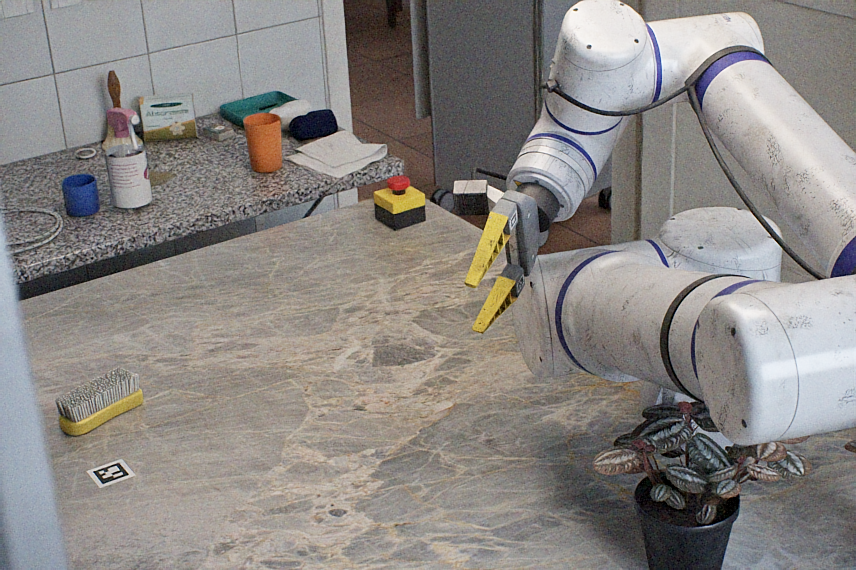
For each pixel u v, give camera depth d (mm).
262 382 2170
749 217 1928
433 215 2690
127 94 3069
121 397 2106
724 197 3721
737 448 1644
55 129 3010
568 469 1929
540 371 1867
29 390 371
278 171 2871
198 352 2262
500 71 4132
